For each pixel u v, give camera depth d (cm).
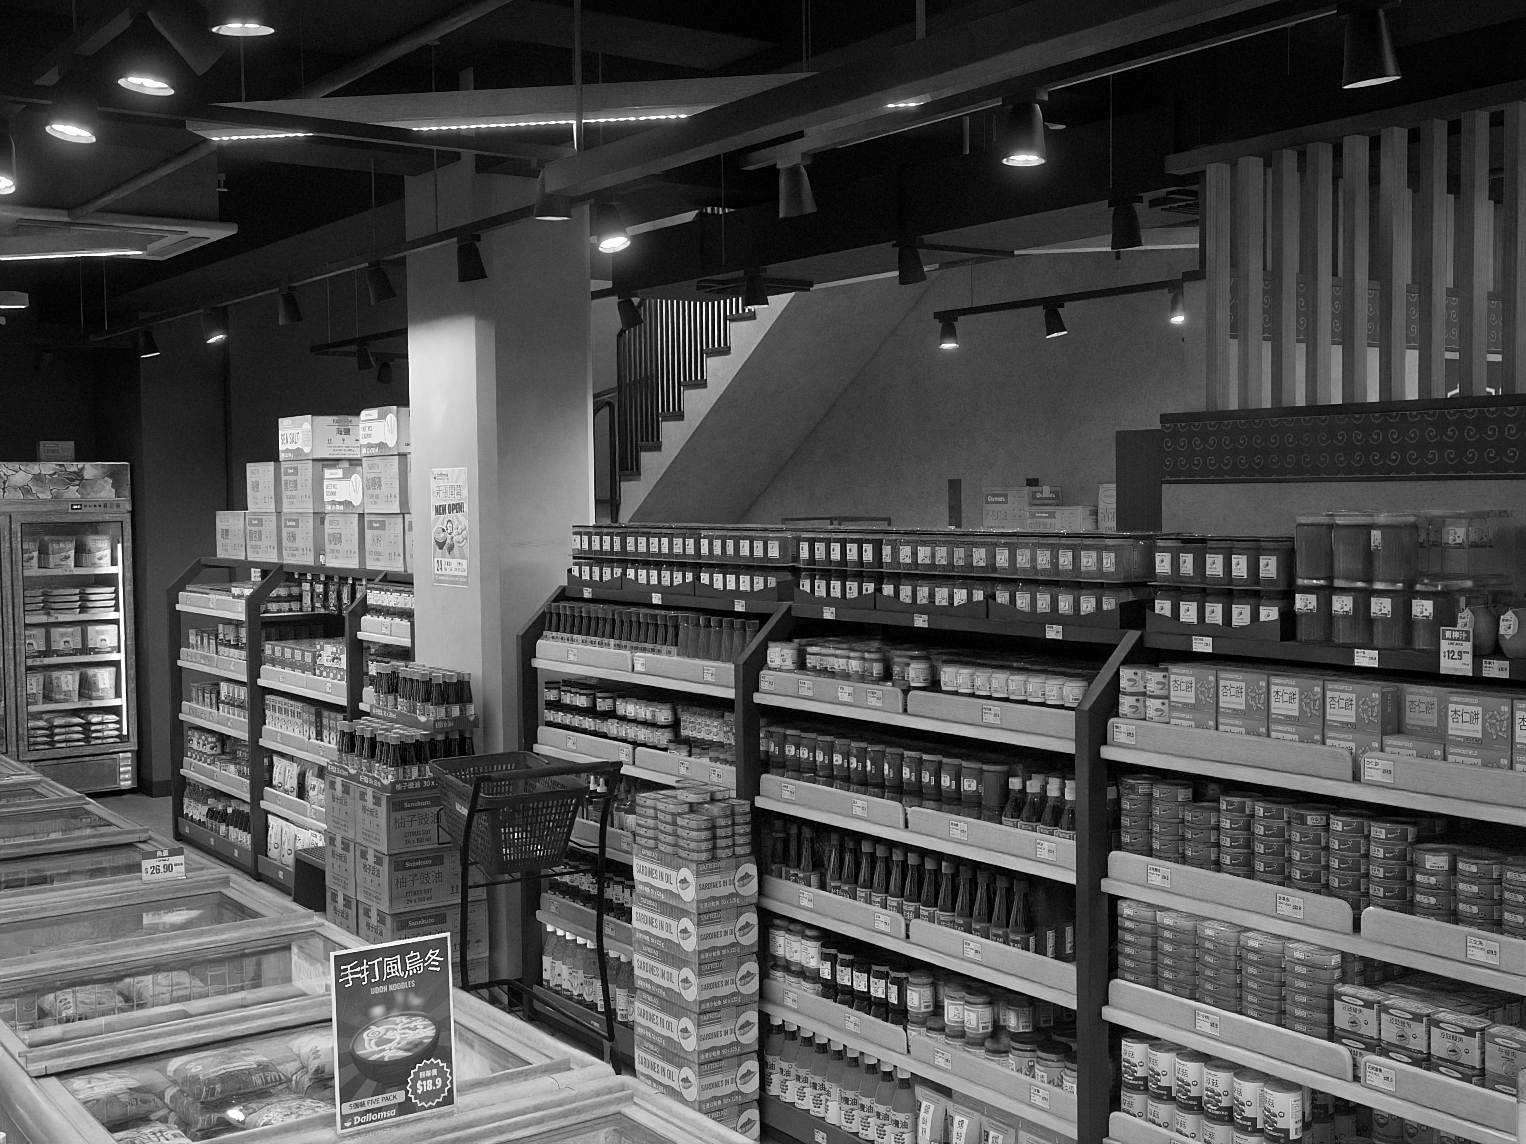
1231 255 431.2
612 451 1098.9
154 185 656.8
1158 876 365.0
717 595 518.9
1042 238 583.3
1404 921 317.6
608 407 1203.0
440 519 625.1
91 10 520.5
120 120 535.0
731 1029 470.2
